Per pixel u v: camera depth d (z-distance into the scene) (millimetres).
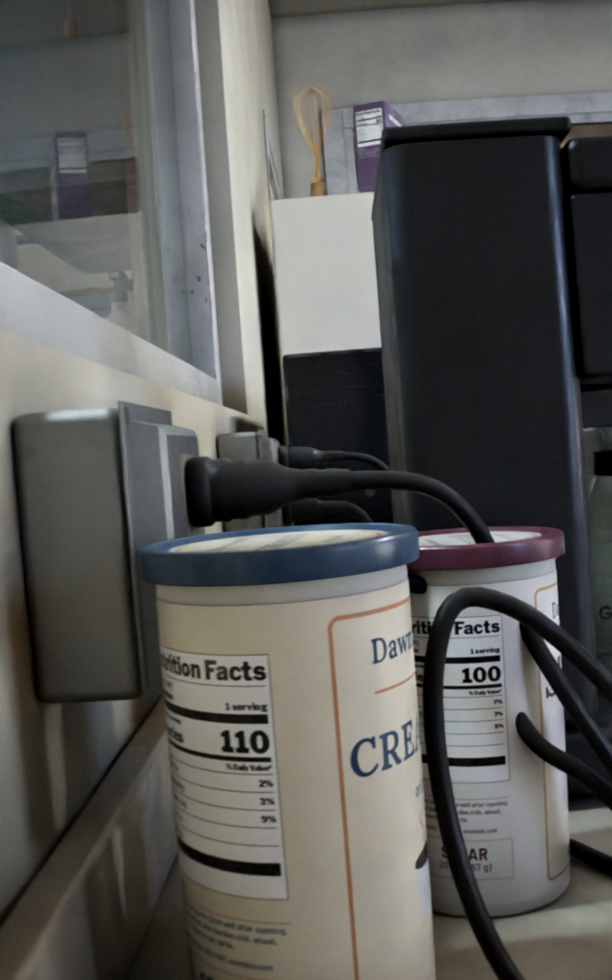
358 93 3128
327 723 285
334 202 1623
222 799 291
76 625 353
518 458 502
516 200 497
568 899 411
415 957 303
